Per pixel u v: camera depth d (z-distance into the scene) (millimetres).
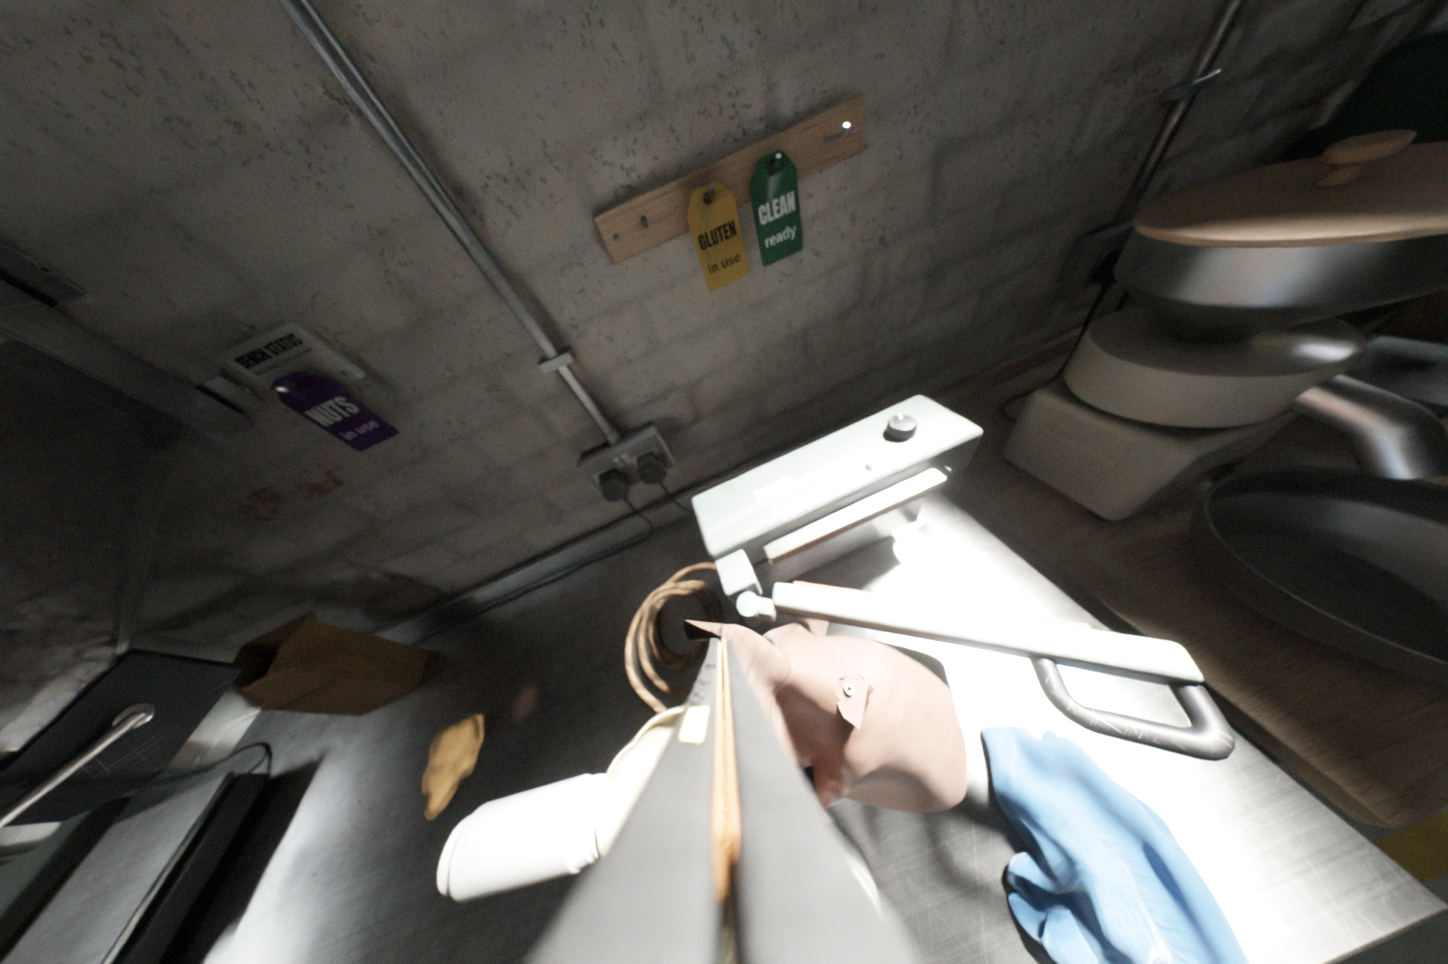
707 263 374
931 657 279
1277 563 376
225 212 272
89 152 238
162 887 445
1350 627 279
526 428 474
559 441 510
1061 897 254
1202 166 527
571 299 385
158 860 454
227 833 496
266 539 472
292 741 602
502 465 505
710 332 465
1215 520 403
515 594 681
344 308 334
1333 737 290
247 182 265
